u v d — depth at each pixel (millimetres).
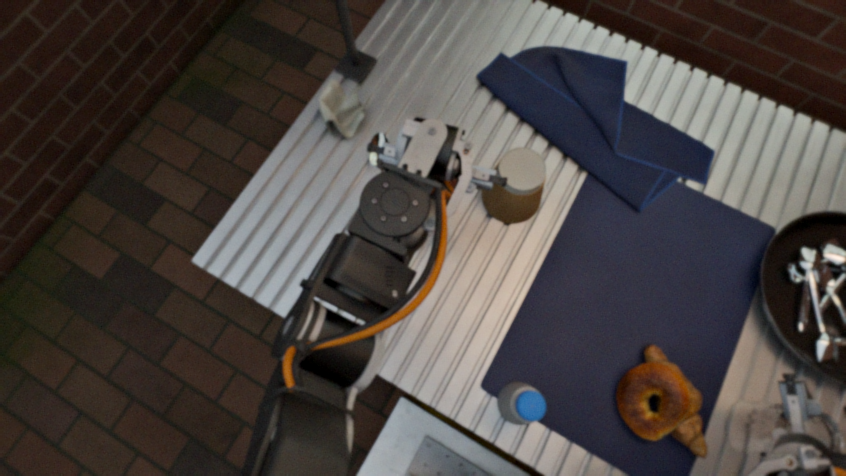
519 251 786
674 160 832
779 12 1160
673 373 658
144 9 1517
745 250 781
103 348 1466
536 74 893
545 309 754
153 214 1605
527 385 667
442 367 729
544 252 785
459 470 915
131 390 1426
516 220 790
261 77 1775
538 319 749
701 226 795
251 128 1705
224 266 782
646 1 1319
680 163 831
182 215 1602
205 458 1366
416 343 752
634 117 853
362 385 409
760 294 743
